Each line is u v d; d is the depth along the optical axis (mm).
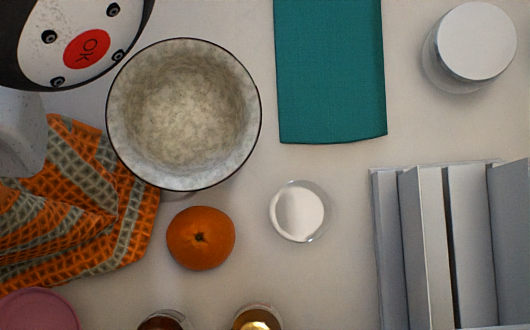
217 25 927
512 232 777
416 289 779
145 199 908
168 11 928
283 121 915
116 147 811
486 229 868
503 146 921
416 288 778
